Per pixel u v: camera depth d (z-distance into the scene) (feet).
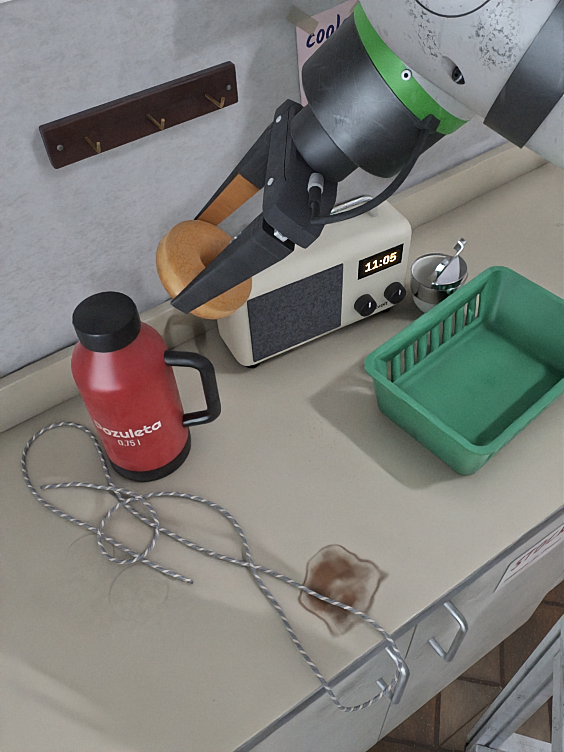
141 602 2.238
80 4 1.950
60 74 2.044
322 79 1.386
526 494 2.436
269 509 2.443
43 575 2.316
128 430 2.271
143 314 2.805
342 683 2.524
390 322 3.030
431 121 1.341
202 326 3.003
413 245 3.372
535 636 4.963
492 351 2.877
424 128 1.346
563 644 2.658
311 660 2.094
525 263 3.247
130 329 2.049
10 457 2.642
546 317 2.749
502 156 3.489
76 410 2.781
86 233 2.460
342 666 2.078
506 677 4.788
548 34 0.784
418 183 3.392
